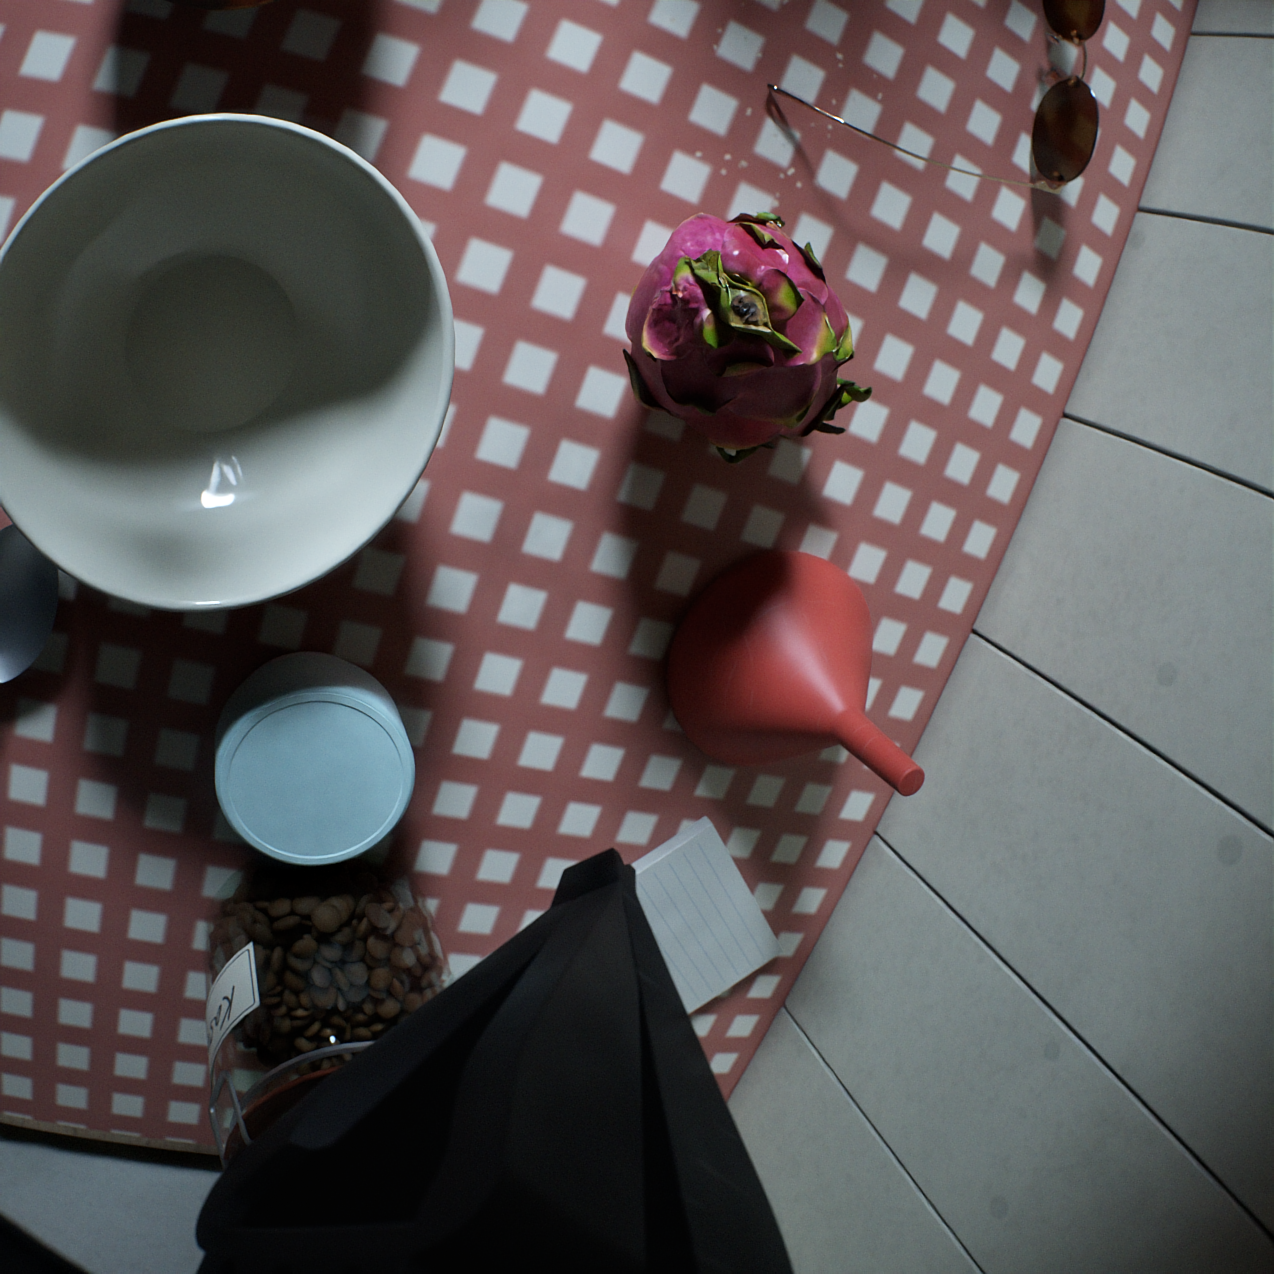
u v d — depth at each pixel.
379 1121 0.107
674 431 0.389
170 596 0.278
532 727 0.420
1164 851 0.364
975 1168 0.404
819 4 0.333
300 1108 0.108
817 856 0.513
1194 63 0.390
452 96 0.306
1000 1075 0.409
